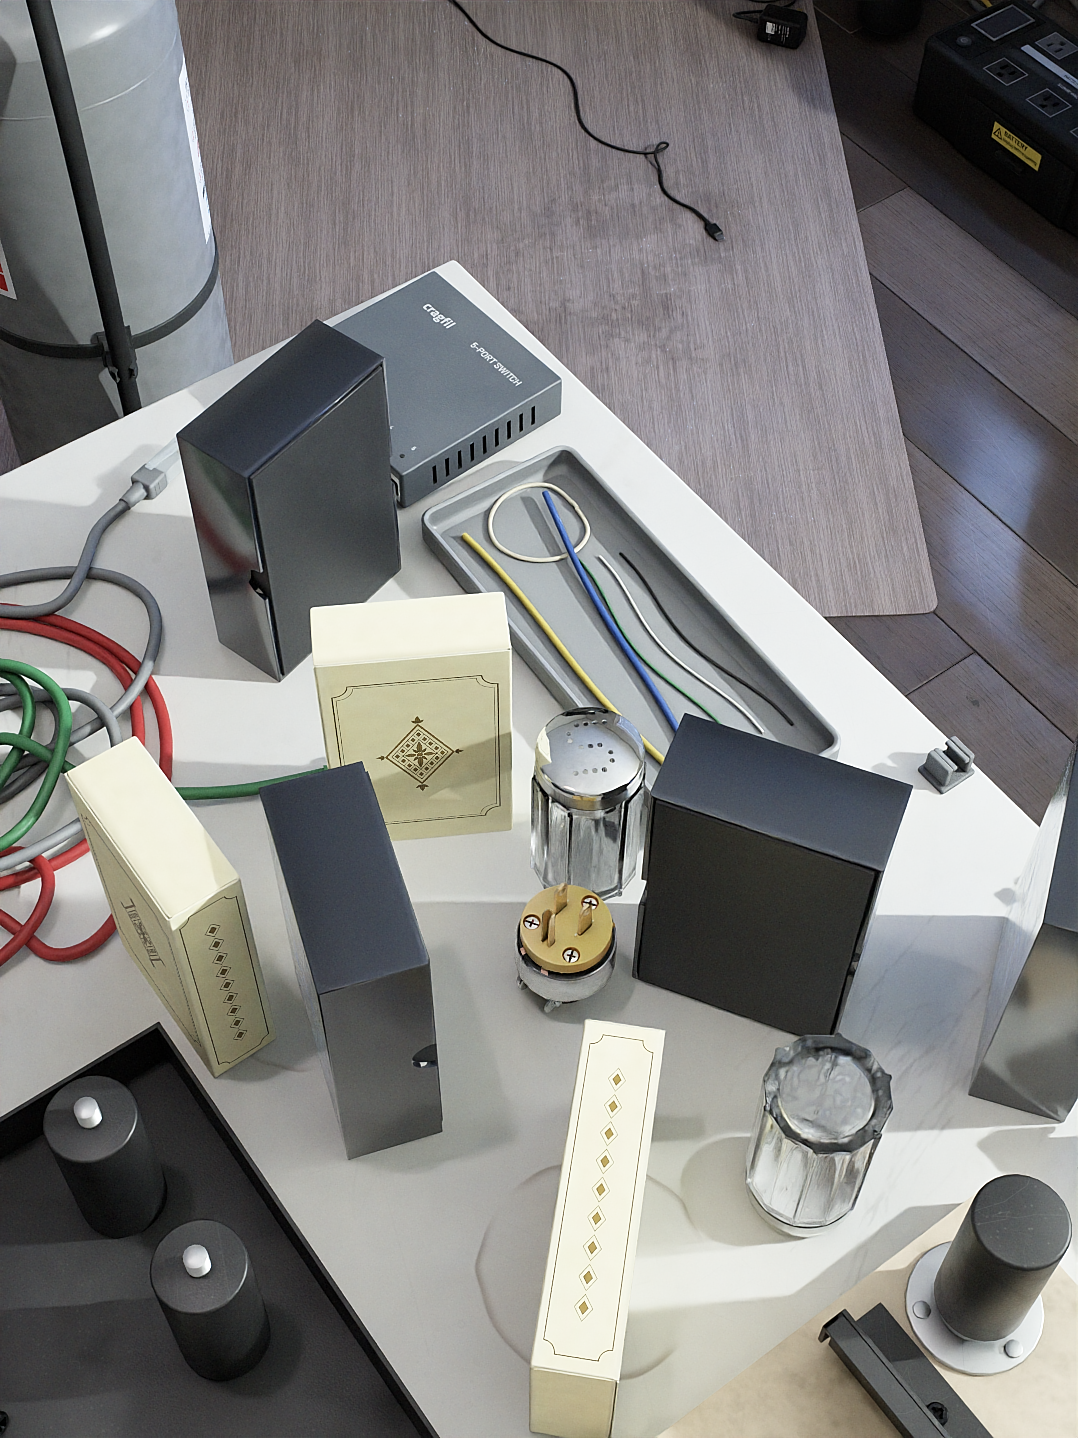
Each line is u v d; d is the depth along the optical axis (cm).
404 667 71.4
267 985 77.1
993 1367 66.7
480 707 74.0
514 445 94.1
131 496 91.0
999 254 206.0
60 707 82.2
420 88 221.5
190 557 89.9
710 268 204.1
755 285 202.7
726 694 85.0
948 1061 75.3
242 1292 63.1
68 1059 75.2
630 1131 65.8
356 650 71.3
